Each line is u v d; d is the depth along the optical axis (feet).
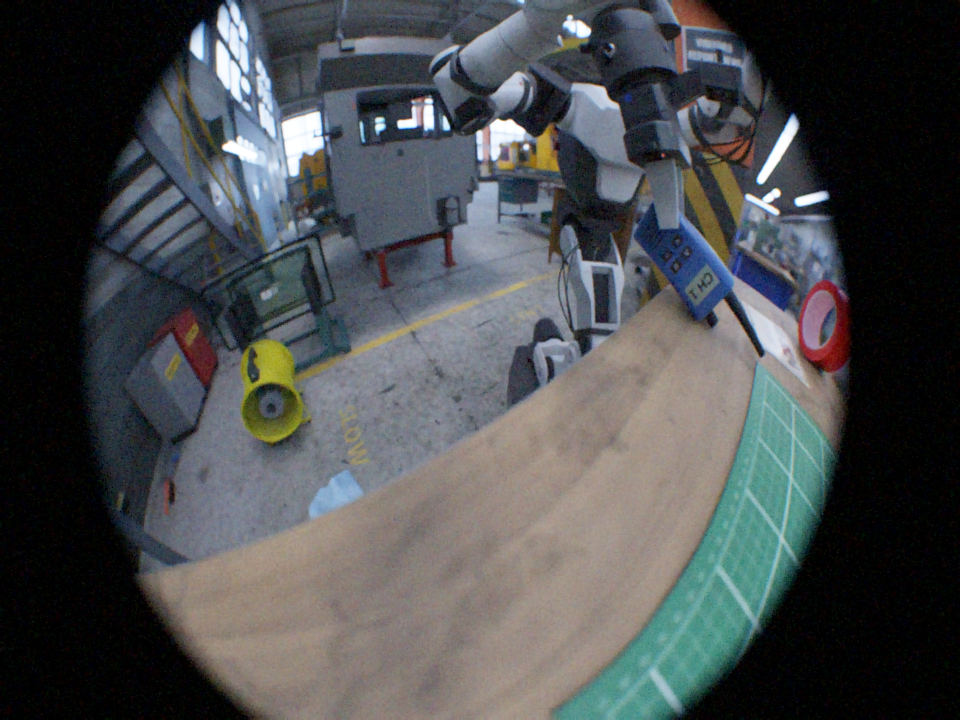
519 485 0.304
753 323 0.552
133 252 2.259
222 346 5.912
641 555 0.202
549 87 1.179
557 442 0.347
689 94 0.305
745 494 0.187
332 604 0.183
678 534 0.203
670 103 0.370
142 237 2.354
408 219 6.978
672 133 0.361
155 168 2.605
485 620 0.183
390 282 8.110
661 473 0.277
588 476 0.300
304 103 29.544
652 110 0.381
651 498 0.254
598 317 2.209
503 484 0.307
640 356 0.472
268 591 0.171
